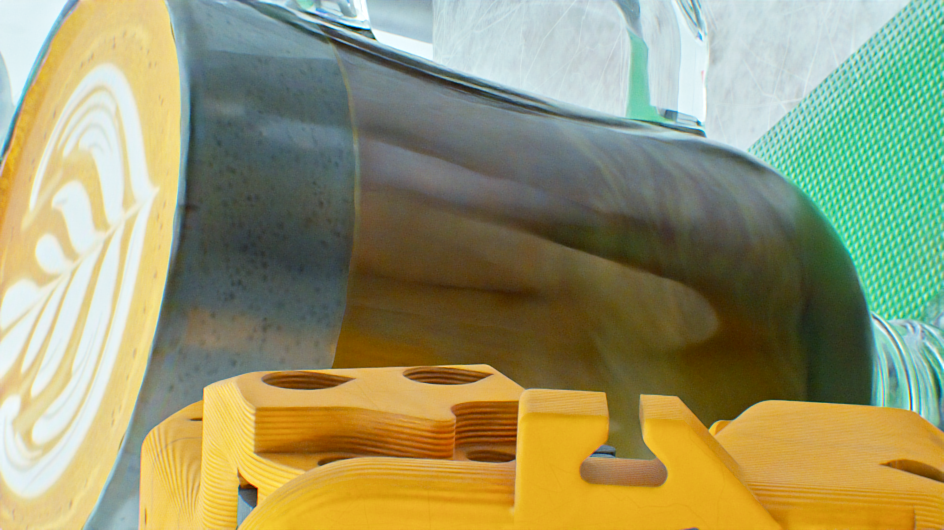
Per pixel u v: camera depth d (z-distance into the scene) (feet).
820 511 0.445
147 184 0.825
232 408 0.510
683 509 0.443
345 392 0.503
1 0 2.532
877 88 1.257
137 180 0.836
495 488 0.447
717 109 1.405
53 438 0.866
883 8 1.275
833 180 1.277
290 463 0.482
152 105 0.838
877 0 1.281
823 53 1.317
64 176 0.917
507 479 0.448
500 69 1.674
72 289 0.879
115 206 0.852
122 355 0.815
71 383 0.859
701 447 0.441
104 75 0.894
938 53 1.216
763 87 1.365
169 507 0.621
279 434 0.489
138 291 0.813
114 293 0.836
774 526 0.444
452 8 1.765
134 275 0.819
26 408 0.903
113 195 0.857
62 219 0.909
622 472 0.452
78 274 0.876
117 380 0.815
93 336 0.847
